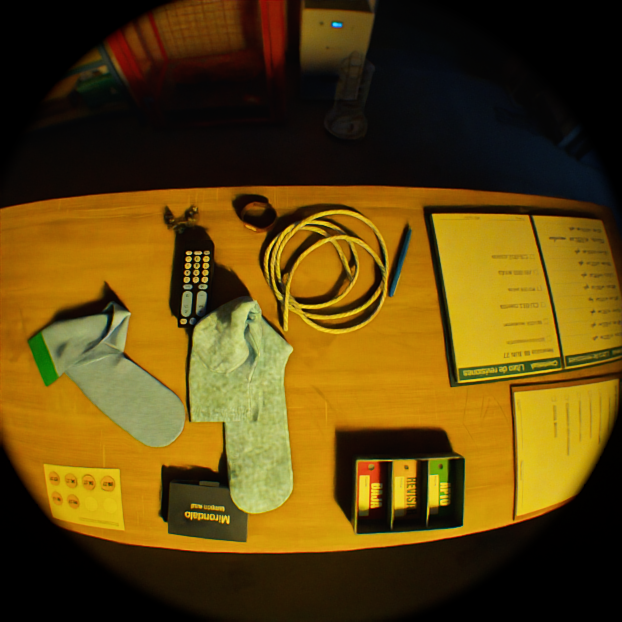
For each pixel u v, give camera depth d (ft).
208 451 1.397
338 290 1.591
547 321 1.539
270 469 1.369
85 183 4.974
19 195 4.913
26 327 1.495
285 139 5.250
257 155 5.158
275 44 3.745
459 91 5.703
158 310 1.541
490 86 5.806
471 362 1.480
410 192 1.736
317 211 1.690
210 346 1.440
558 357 1.496
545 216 1.689
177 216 1.661
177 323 1.529
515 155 5.378
